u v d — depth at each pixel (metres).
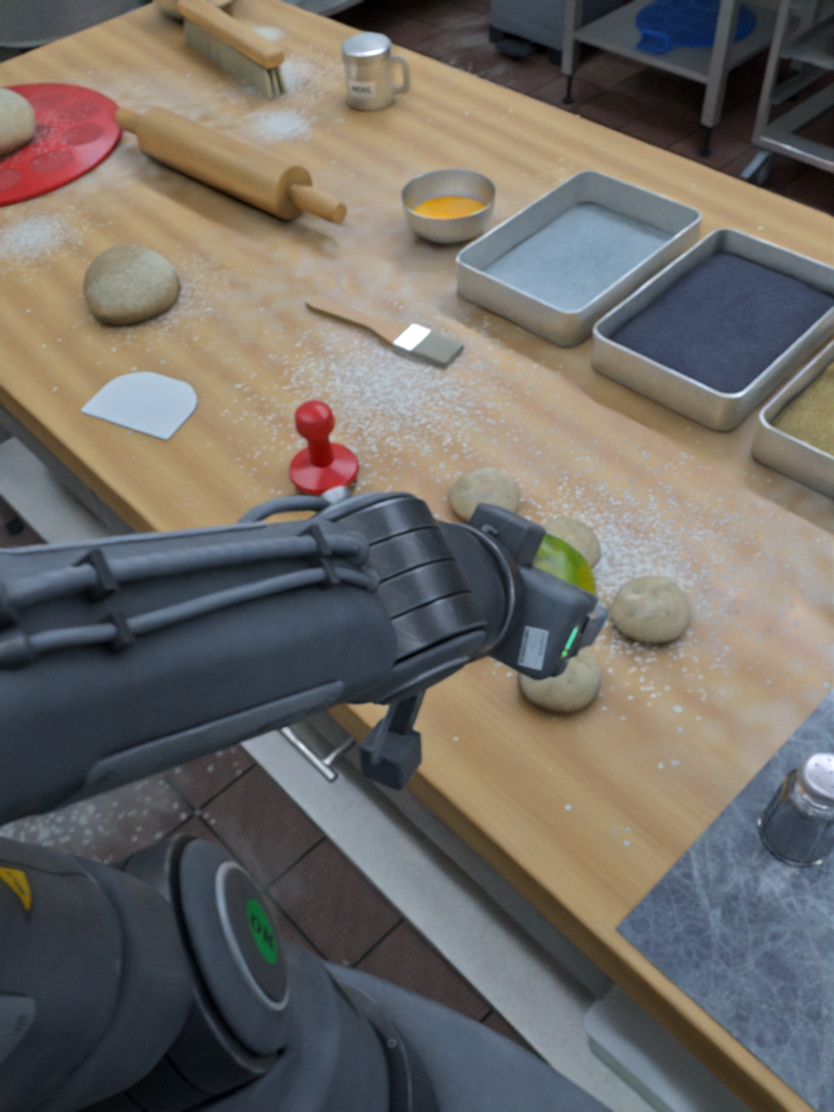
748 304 1.082
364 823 1.467
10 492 1.972
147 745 0.257
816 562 0.877
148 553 0.279
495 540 0.460
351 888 1.627
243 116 1.497
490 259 1.188
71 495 1.956
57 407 1.083
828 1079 0.612
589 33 3.116
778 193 2.890
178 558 0.266
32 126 1.455
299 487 0.955
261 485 0.985
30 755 0.226
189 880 0.410
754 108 3.221
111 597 0.252
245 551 0.288
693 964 0.662
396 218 1.285
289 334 1.141
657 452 0.978
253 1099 0.427
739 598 0.857
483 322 1.131
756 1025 0.635
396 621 0.357
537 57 3.565
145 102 1.550
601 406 1.027
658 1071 1.117
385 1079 0.504
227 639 0.275
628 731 0.781
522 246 1.208
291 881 1.641
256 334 1.145
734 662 0.815
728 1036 0.633
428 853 1.430
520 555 0.489
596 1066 1.235
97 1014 0.319
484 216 1.197
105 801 1.759
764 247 1.116
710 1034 0.635
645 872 0.706
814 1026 0.632
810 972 0.654
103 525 1.897
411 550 0.367
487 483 0.922
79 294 1.221
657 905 0.689
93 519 1.909
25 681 0.223
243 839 1.695
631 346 1.048
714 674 0.809
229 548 0.283
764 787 0.741
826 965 0.656
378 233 1.265
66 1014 0.304
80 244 1.295
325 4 3.453
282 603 0.298
